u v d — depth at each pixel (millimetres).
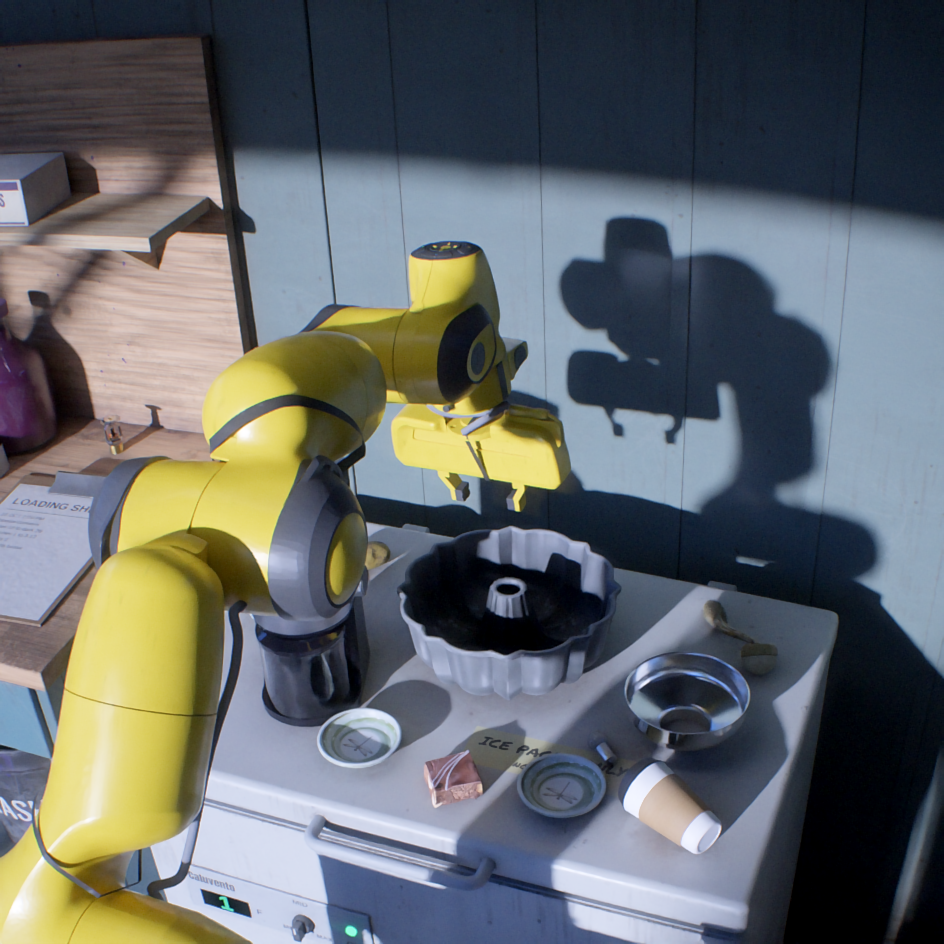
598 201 1596
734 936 1434
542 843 1465
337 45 1565
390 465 1980
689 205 1557
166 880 990
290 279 1825
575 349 1747
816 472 1736
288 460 991
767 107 1441
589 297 1690
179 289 1862
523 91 1529
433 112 1588
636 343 1710
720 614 1713
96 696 900
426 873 1463
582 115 1527
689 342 1682
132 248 1657
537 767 1526
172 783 921
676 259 1610
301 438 1005
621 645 1705
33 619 1688
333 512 964
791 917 2299
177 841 1680
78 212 1738
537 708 1624
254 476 976
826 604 1867
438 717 1619
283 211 1755
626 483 1857
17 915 931
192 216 1719
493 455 1469
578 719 1608
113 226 1683
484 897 1529
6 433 1976
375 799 1522
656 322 1680
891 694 1925
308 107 1637
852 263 1532
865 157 1438
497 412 1427
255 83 1636
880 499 1728
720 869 1428
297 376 1002
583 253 1651
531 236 1658
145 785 909
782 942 2152
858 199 1476
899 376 1605
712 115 1471
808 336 1616
